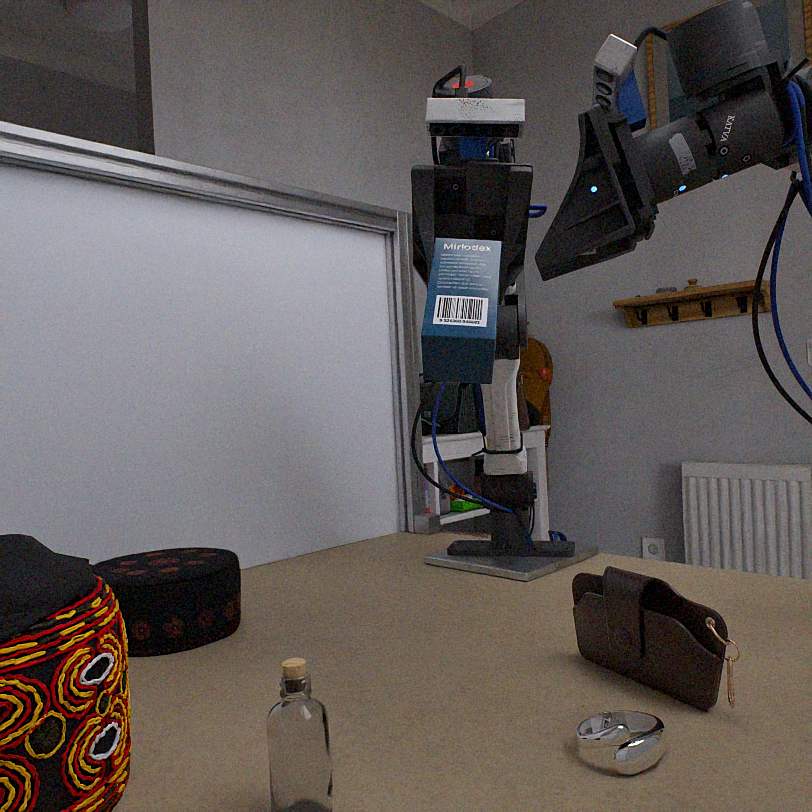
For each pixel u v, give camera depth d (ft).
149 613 2.419
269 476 3.819
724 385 7.201
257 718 1.891
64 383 3.054
